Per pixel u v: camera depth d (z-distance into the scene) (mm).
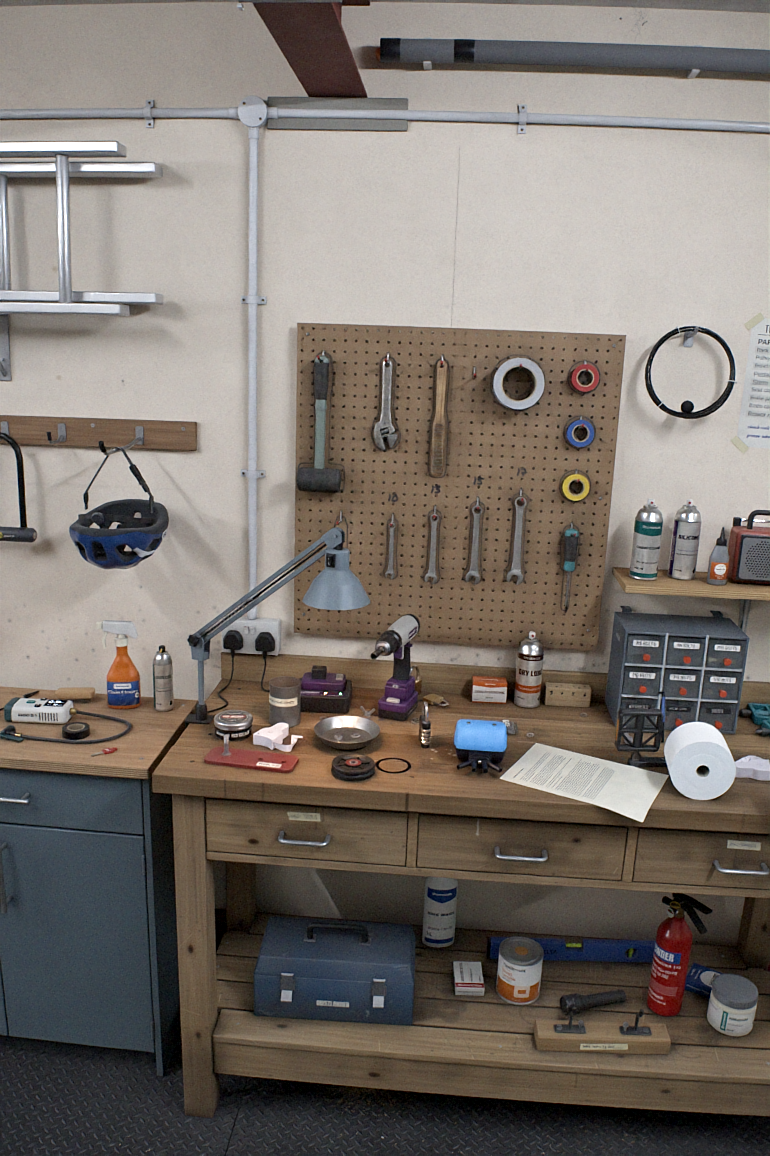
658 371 2103
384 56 1922
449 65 1976
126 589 2339
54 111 2042
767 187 1985
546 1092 1983
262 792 1806
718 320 2064
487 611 2251
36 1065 2191
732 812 1740
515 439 2142
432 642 2309
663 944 2075
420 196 2050
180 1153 1965
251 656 2329
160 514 2165
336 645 2331
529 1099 1992
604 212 2027
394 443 2147
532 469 2158
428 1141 2025
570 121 1966
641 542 2078
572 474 2141
